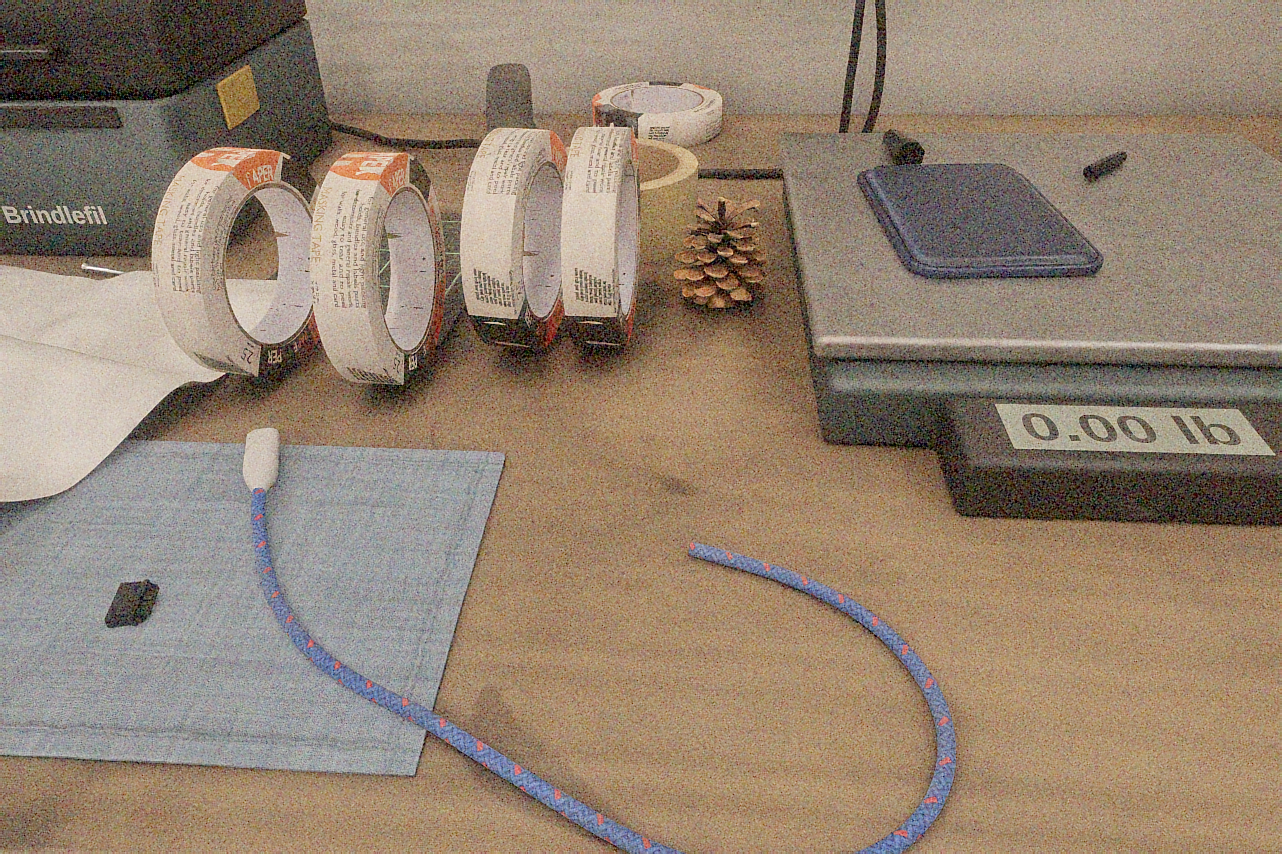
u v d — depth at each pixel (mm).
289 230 490
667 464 414
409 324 483
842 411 409
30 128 558
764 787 282
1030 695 308
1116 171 567
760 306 535
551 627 336
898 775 284
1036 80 812
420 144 753
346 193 403
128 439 438
